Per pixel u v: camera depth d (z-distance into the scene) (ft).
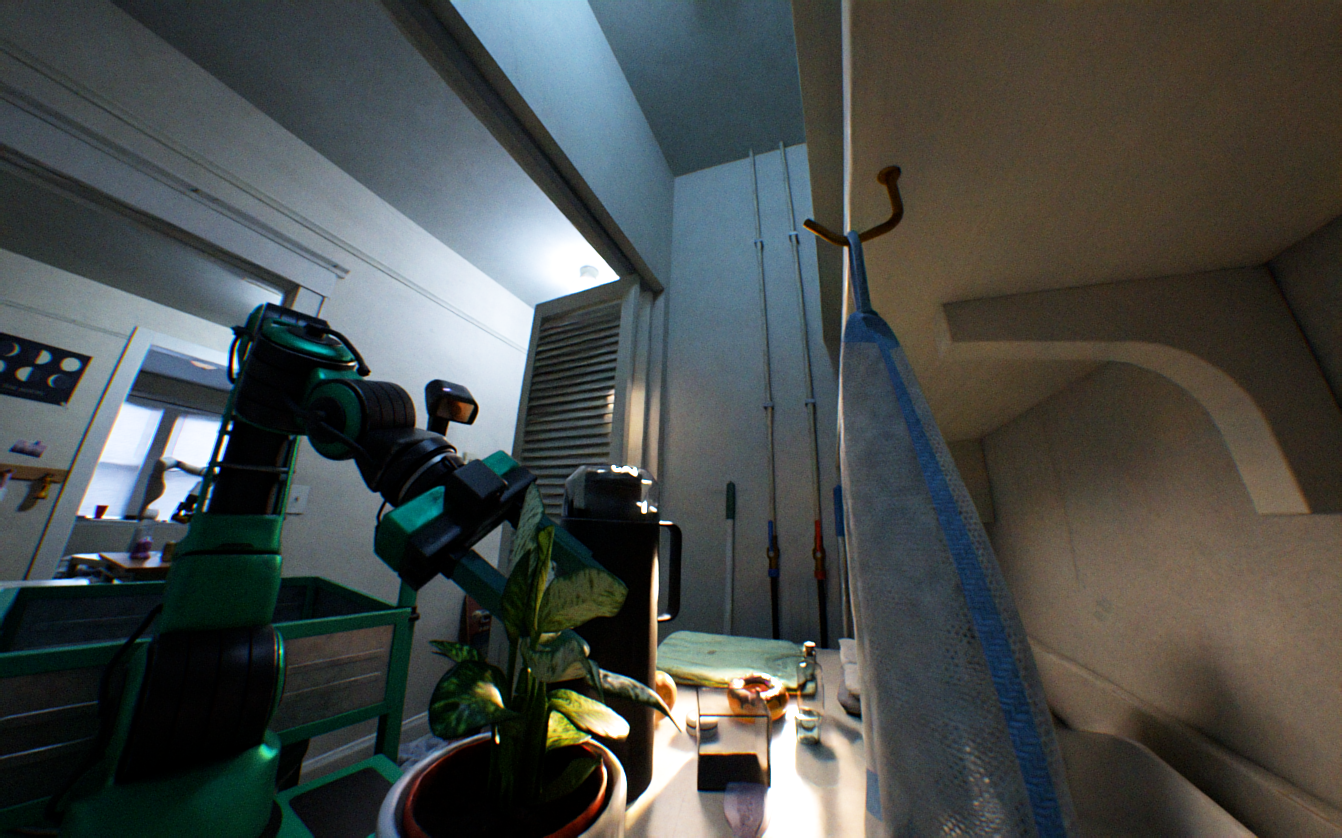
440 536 0.867
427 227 6.743
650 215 4.679
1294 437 0.607
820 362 4.091
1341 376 0.586
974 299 0.926
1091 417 1.355
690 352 4.704
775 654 2.496
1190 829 0.724
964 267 0.809
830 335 4.049
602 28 3.783
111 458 13.764
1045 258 0.756
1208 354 0.699
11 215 5.828
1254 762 0.739
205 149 3.932
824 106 1.745
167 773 0.939
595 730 0.638
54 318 7.399
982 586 0.254
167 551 6.348
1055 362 1.261
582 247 7.352
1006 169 0.564
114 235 6.526
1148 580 1.096
